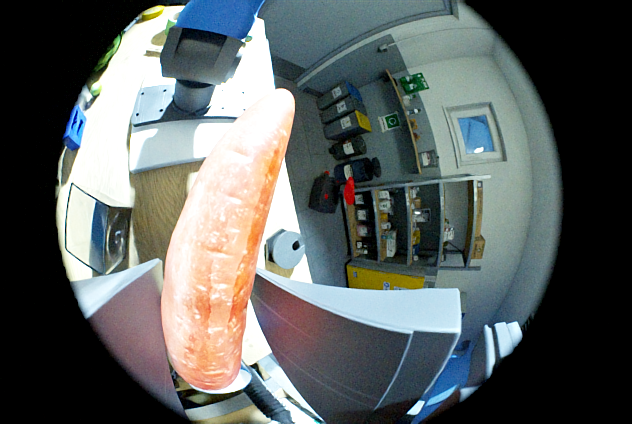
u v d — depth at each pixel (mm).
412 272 1321
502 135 538
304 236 1485
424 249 1528
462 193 1096
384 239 1587
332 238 1807
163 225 139
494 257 760
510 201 595
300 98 1573
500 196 709
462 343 780
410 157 1478
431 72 914
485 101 564
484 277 840
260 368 325
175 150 142
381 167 1777
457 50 439
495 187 754
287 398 126
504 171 624
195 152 164
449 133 1059
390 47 796
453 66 663
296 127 1501
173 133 137
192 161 171
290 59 1084
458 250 1176
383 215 1566
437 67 824
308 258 1502
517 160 437
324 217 1722
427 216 1349
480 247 789
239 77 203
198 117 158
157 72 89
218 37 54
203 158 178
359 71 1269
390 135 1581
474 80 549
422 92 1113
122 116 72
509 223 610
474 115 791
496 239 760
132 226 102
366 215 1843
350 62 1108
